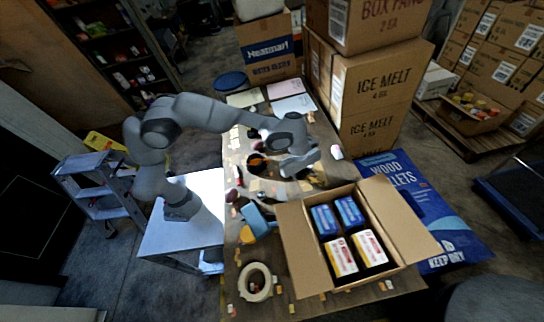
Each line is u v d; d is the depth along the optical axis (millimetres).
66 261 1846
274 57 1493
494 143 1702
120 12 2357
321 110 1265
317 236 769
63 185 1558
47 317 1130
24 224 1651
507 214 1358
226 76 1782
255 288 697
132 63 2869
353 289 647
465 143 1752
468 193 1609
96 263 1781
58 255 1816
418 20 864
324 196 775
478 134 1777
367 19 808
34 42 2337
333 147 991
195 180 1213
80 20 2371
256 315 648
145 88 3168
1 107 1608
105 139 2227
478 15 1758
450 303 652
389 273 586
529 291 624
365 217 741
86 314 1323
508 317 590
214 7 5963
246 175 1031
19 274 1452
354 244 669
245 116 757
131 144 654
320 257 608
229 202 908
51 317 1147
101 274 1708
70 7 2317
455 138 1970
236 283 718
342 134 1173
